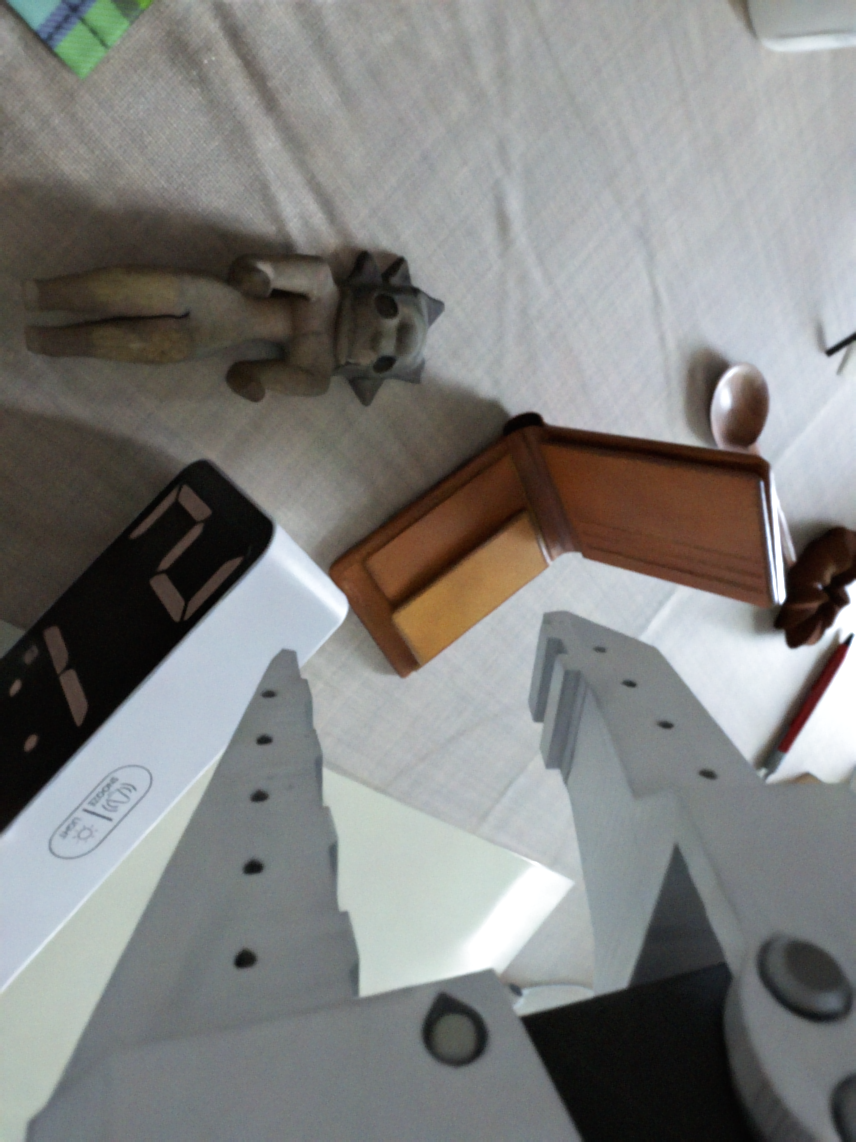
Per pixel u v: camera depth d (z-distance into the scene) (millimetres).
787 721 558
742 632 453
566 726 109
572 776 107
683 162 269
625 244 270
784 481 404
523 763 381
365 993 392
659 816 71
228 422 217
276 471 232
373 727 307
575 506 279
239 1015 55
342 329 212
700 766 85
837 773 684
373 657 290
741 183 289
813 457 411
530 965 493
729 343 327
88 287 165
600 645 112
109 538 212
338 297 210
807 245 328
